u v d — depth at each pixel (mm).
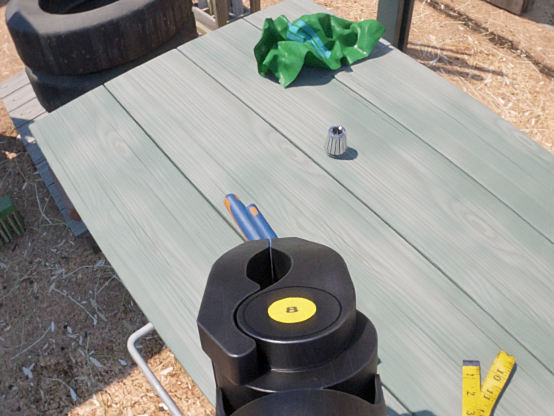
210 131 732
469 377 479
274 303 187
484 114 743
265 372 167
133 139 728
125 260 596
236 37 888
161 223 629
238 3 1823
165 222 630
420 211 629
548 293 544
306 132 724
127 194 661
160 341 1130
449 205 633
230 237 613
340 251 596
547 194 639
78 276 1244
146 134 746
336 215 629
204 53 860
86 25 1162
